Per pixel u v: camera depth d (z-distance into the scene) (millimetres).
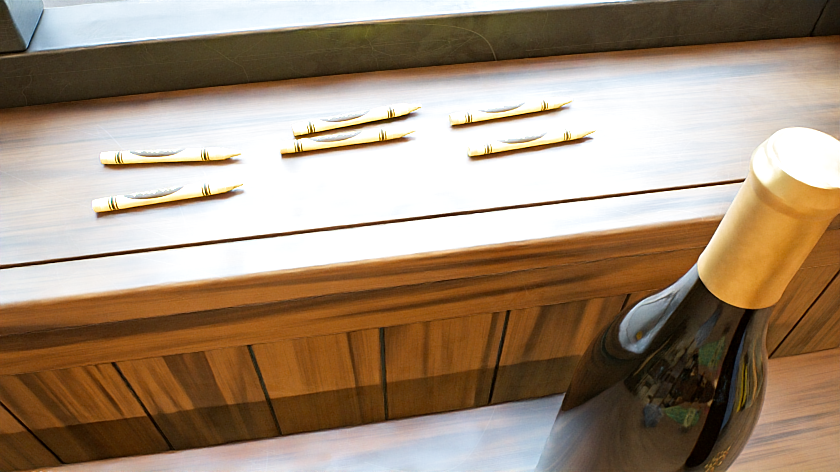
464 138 441
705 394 243
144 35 444
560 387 603
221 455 427
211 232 385
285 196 404
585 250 398
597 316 515
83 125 446
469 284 445
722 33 516
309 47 466
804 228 189
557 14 479
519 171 421
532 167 423
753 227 198
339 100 466
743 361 237
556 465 340
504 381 574
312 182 412
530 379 580
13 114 454
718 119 458
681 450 258
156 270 366
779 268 203
